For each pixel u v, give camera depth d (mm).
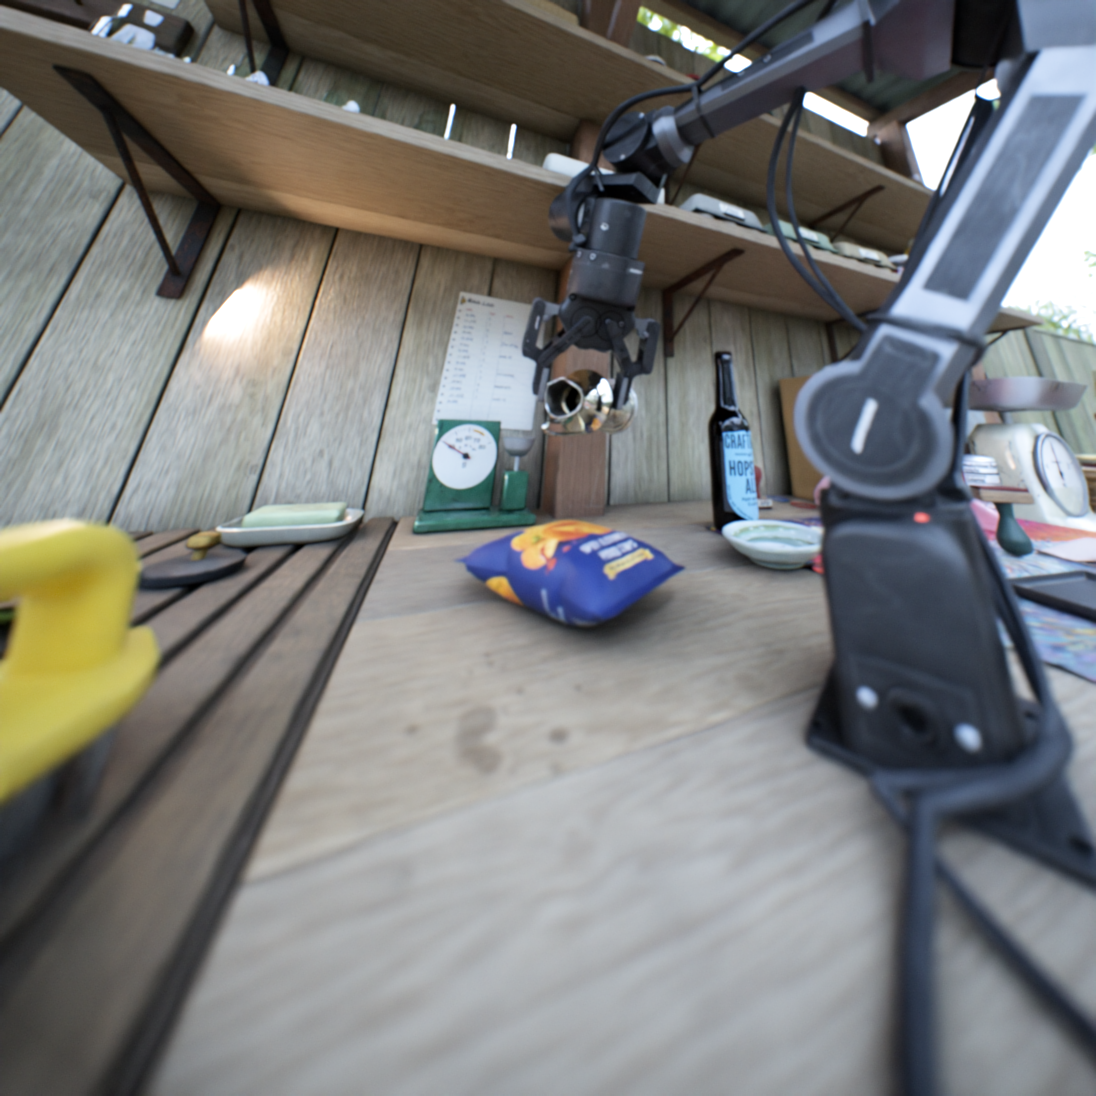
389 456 504
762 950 88
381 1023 76
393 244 587
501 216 518
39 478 379
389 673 182
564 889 99
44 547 109
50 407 396
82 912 91
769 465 759
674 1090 69
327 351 511
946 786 113
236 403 458
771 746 146
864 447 171
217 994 79
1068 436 1529
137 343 437
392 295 565
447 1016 77
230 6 544
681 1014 78
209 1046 73
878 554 149
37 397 394
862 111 1415
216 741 140
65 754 103
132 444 412
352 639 210
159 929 89
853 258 719
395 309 561
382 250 578
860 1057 74
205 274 481
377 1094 68
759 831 115
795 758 141
